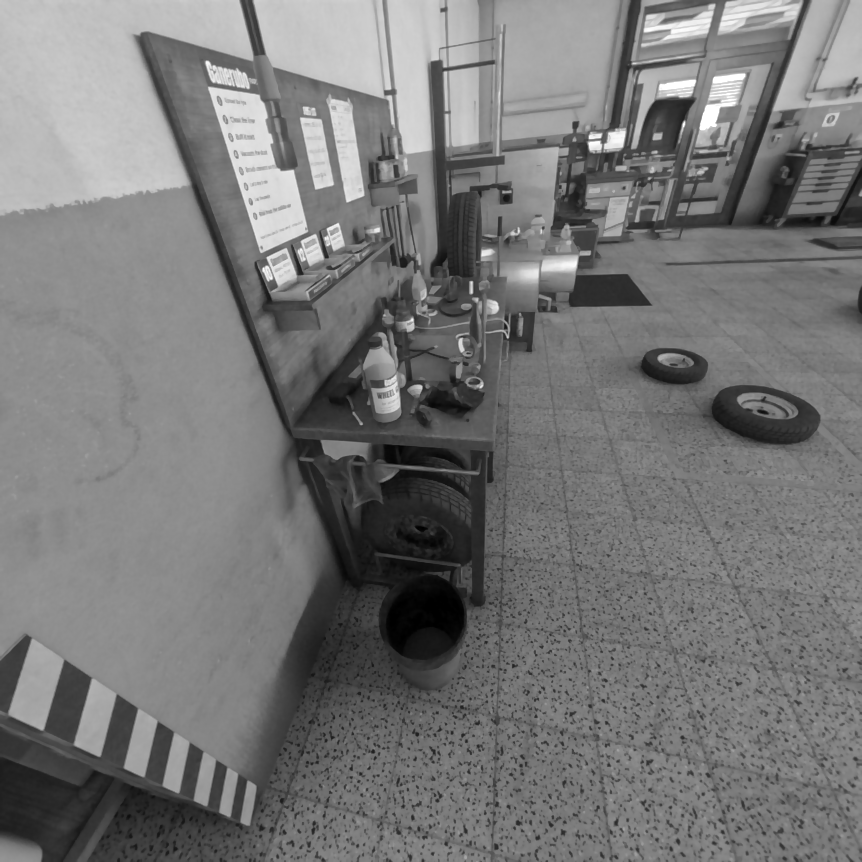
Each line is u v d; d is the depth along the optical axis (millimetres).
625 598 1492
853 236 5100
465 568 1659
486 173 3603
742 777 1062
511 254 3013
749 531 1683
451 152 3431
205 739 878
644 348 3136
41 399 532
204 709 870
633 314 3716
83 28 559
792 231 5682
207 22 778
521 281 2928
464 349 1435
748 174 5924
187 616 807
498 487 2027
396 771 1137
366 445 1820
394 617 1312
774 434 2070
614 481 1989
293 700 1265
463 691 1287
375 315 1762
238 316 912
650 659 1315
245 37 886
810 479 1887
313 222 1173
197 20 754
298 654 1281
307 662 1347
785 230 5764
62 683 574
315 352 1227
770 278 4181
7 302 491
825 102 5285
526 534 1773
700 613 1423
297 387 1132
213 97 764
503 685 1291
